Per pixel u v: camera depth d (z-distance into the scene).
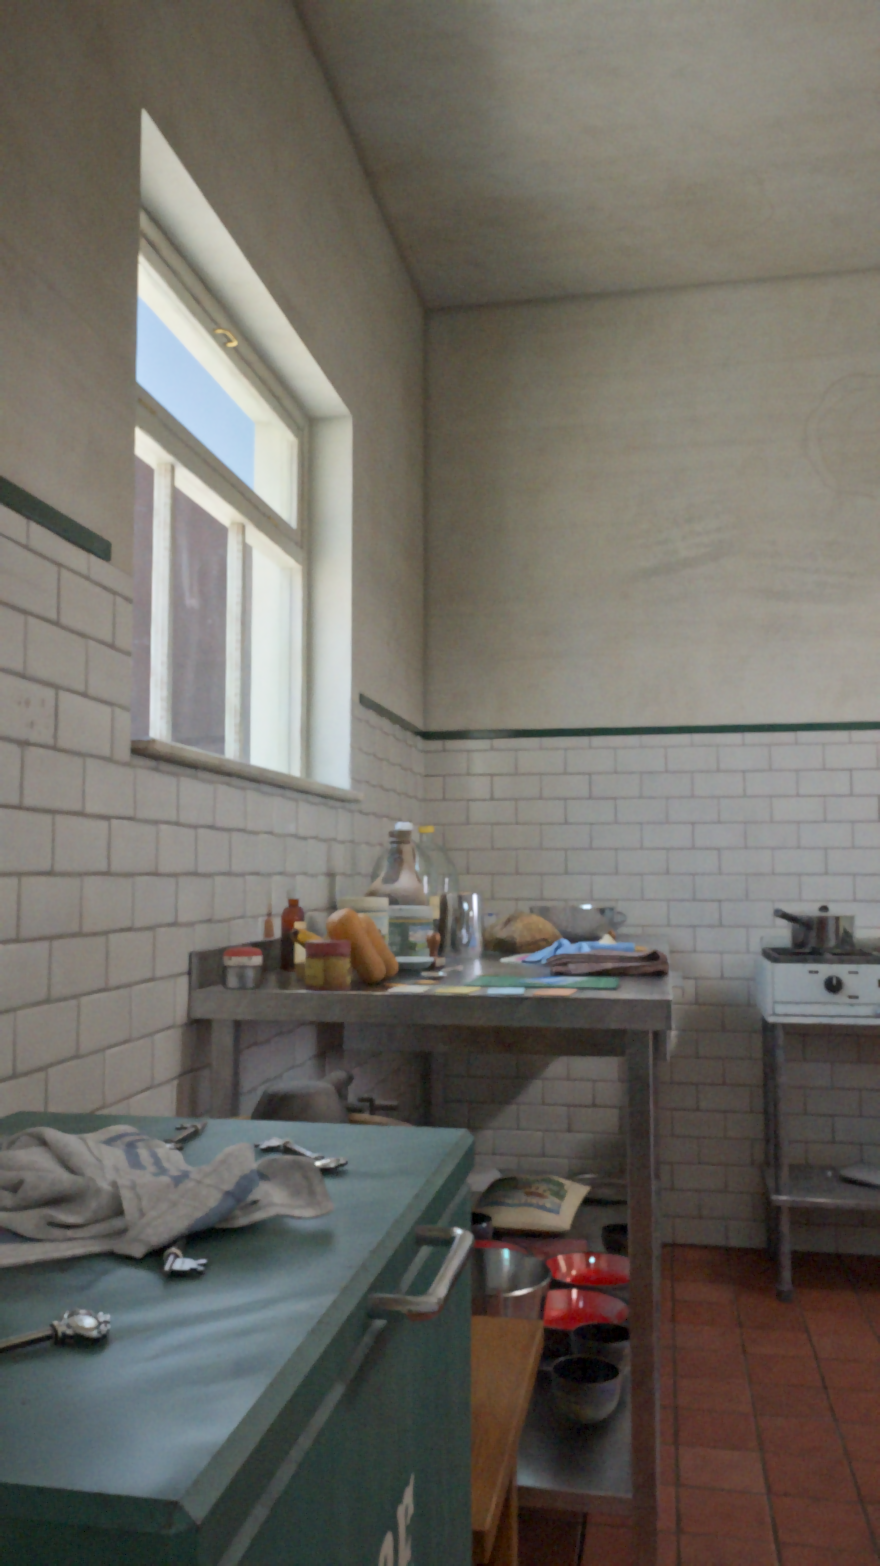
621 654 3.647
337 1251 0.740
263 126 2.286
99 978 1.566
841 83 2.747
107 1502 0.448
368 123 2.894
